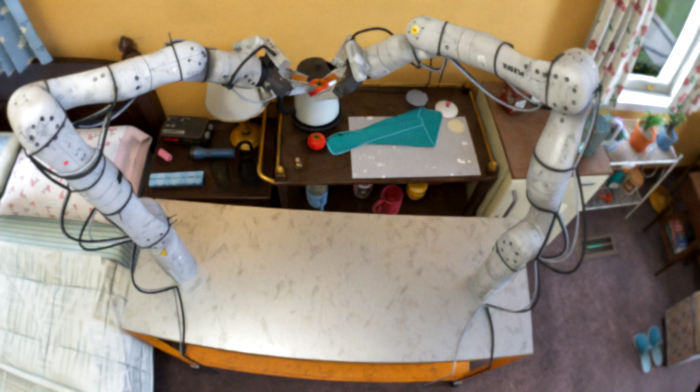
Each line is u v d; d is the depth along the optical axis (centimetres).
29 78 145.3
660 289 162.2
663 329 146.9
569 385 143.6
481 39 66.3
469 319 100.4
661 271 162.2
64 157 58.4
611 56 122.9
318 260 114.0
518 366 155.2
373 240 116.8
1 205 139.8
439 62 149.7
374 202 160.5
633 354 143.9
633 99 153.4
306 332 101.7
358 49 86.6
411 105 148.1
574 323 162.9
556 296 173.5
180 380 161.3
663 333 145.4
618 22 109.6
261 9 132.7
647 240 183.0
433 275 109.2
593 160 122.4
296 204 161.6
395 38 82.1
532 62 57.2
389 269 111.2
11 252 129.3
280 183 130.9
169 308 106.2
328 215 122.4
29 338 110.5
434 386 155.4
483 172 129.4
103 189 68.5
